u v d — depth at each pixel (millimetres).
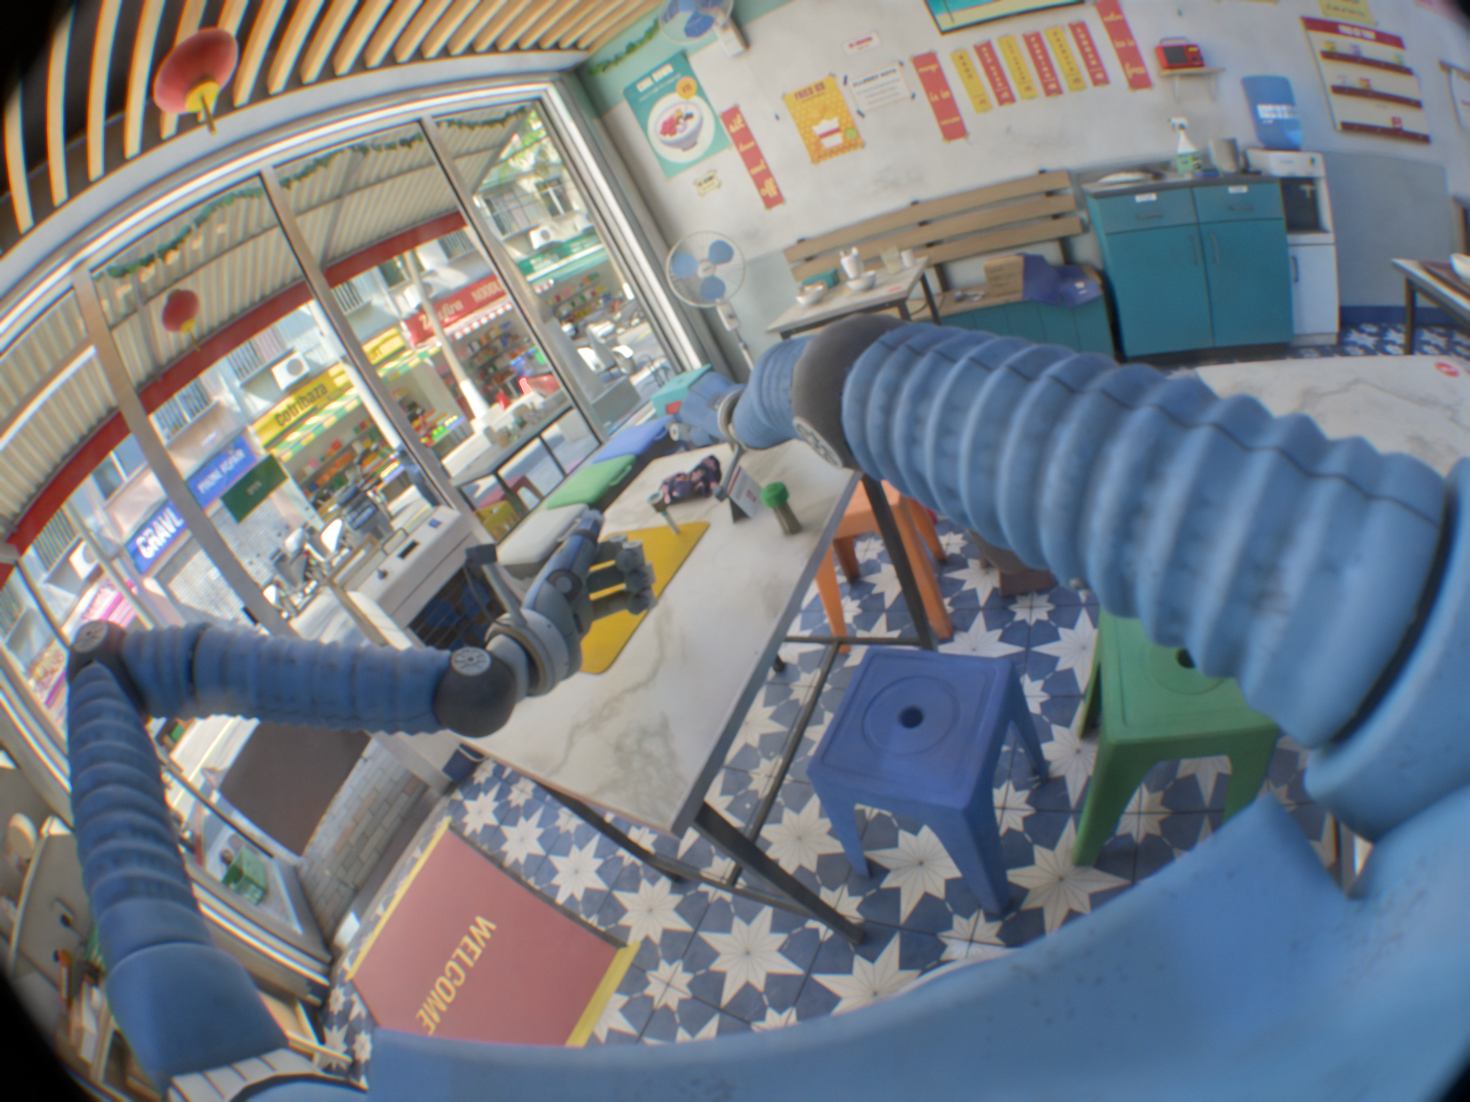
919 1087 79
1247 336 1656
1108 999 78
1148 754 585
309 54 829
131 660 225
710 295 2814
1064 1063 70
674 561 861
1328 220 1144
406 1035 120
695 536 898
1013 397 203
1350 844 173
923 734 754
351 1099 91
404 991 1027
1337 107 842
